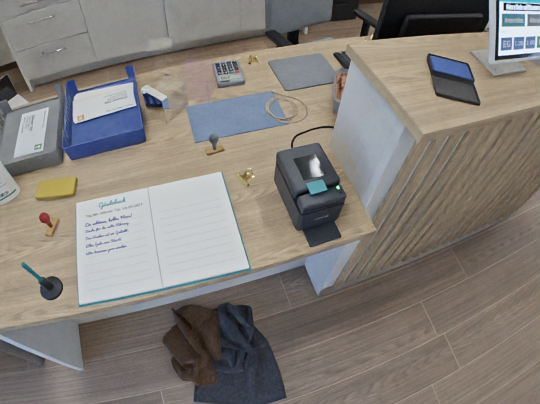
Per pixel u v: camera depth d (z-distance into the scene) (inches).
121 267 33.20
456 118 25.36
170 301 59.86
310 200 32.51
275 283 62.41
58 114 43.33
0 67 102.71
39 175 40.64
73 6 81.58
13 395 49.32
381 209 37.75
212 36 101.96
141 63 101.91
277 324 58.02
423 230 49.42
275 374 52.89
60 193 38.23
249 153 41.99
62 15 82.38
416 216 43.43
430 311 57.79
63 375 52.26
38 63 90.49
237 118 45.34
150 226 35.86
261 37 108.89
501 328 54.30
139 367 53.75
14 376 51.35
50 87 97.24
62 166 41.39
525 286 58.66
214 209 36.97
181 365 53.31
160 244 34.66
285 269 63.23
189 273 32.85
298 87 48.83
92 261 33.54
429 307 58.26
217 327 56.62
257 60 52.85
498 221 67.14
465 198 45.00
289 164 34.65
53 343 45.47
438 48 31.35
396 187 34.53
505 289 58.80
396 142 28.94
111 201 37.71
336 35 110.01
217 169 40.66
